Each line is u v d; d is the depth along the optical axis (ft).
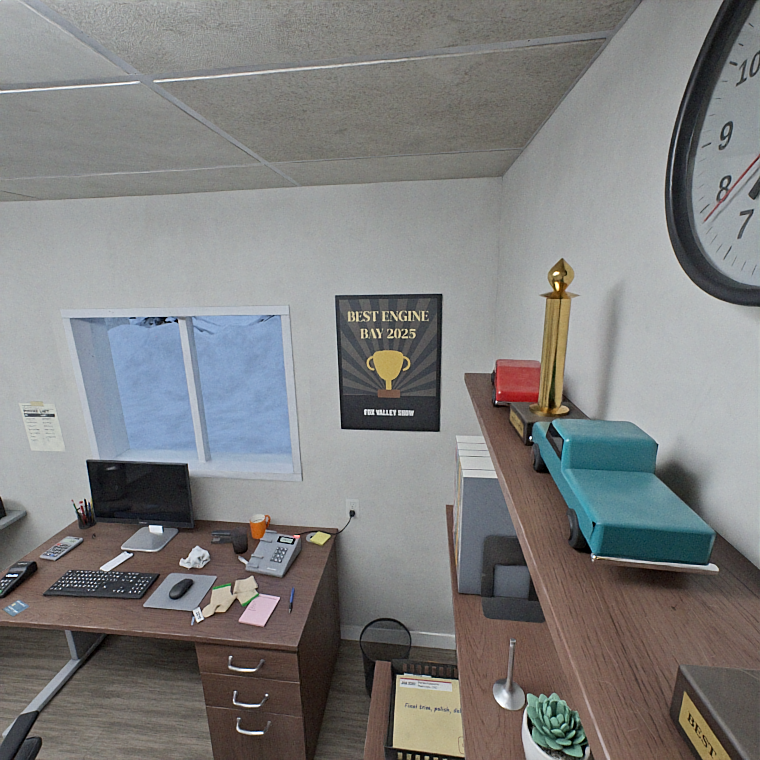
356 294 5.905
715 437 1.366
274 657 4.931
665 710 0.815
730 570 1.180
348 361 6.140
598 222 2.306
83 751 5.967
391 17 1.931
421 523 6.769
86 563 6.232
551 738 1.724
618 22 2.028
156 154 3.974
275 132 3.433
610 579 1.150
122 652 7.462
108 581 5.769
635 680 0.872
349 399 6.299
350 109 2.988
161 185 5.286
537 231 3.583
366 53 2.237
